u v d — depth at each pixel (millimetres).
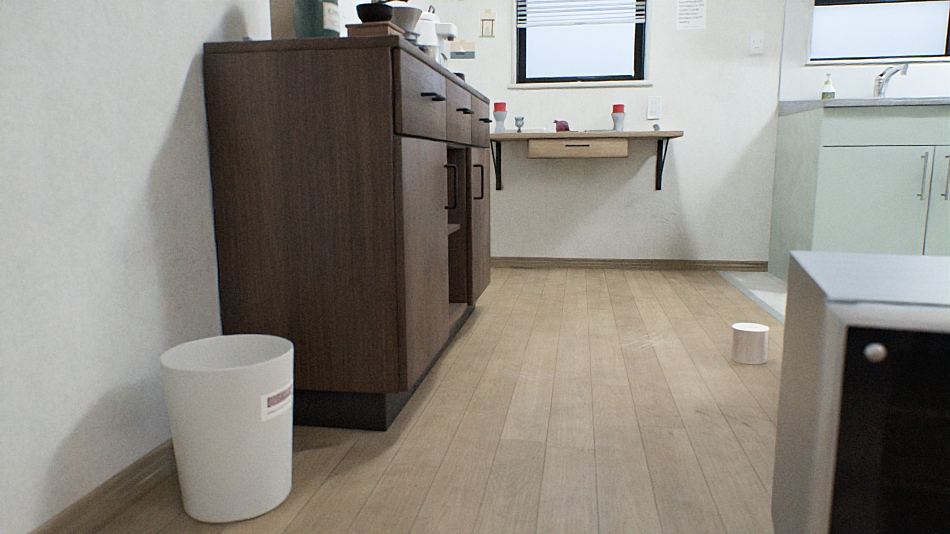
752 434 1395
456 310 2075
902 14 3276
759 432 1405
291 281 1369
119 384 1112
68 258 995
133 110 1133
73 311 1007
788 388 912
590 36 3548
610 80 3556
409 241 1357
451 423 1465
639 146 3465
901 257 903
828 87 3183
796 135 3037
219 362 1199
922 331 588
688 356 1959
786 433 908
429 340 1560
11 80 889
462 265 2168
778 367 1849
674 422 1462
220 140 1343
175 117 1251
